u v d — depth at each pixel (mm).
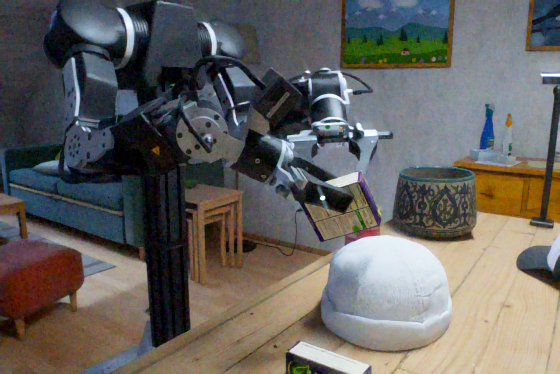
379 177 2821
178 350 579
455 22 2408
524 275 841
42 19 4186
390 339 577
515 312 691
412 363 556
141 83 765
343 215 573
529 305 715
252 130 508
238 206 2810
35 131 5207
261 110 479
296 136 657
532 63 2227
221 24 920
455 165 2059
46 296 2000
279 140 526
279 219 3325
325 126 650
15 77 4709
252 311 693
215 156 494
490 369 540
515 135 2331
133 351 1067
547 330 633
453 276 838
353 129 666
